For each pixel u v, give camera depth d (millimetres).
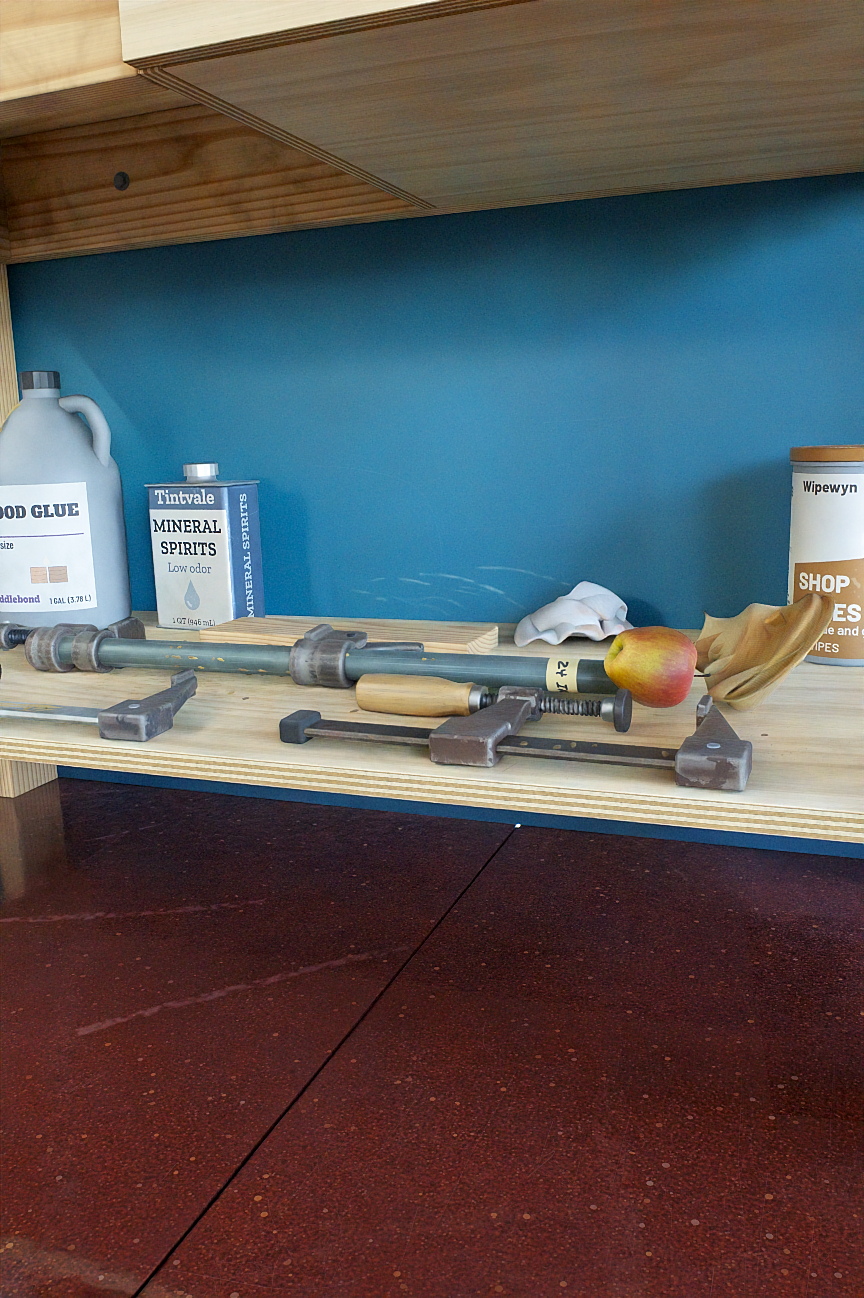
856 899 1026
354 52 640
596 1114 719
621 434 1128
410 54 647
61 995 897
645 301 1093
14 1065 797
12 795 1403
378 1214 632
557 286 1122
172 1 627
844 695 843
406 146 861
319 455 1257
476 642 1022
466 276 1154
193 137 1189
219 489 1167
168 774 760
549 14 590
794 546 962
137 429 1339
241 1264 596
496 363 1161
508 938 975
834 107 783
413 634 1055
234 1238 616
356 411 1230
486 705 803
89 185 1247
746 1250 593
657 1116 714
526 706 771
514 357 1152
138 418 1335
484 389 1171
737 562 1111
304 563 1291
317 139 830
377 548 1253
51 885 1123
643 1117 714
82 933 1011
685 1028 818
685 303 1080
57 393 1236
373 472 1237
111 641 999
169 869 1156
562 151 892
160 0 629
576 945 957
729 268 1058
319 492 1266
